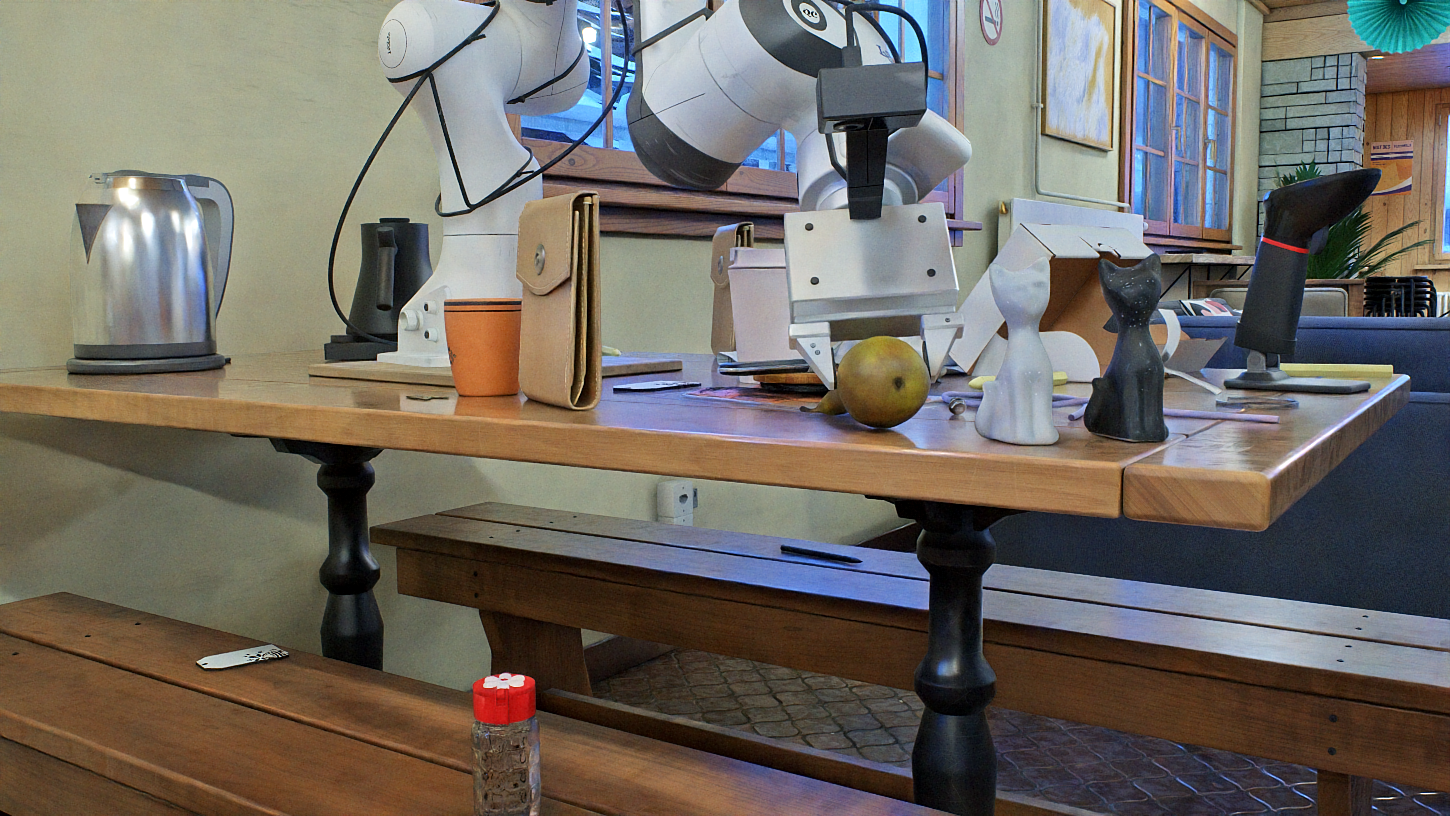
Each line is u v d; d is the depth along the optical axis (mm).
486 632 1966
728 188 2920
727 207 2833
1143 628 1410
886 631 1535
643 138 956
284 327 1967
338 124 2035
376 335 1681
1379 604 2611
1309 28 7745
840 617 1567
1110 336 1402
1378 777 1241
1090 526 2938
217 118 1853
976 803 1133
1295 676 1273
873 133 829
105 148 1714
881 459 756
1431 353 2654
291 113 1959
